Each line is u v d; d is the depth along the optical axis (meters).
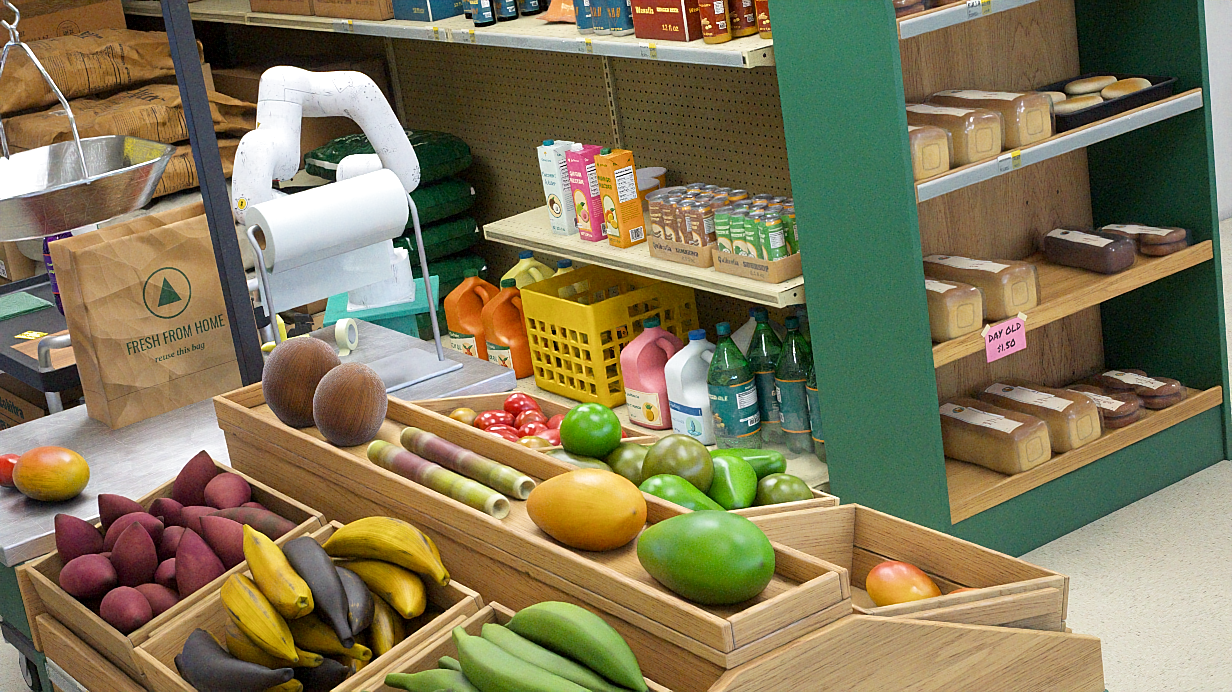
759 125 5.039
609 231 4.947
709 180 5.280
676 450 2.625
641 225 4.929
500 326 5.568
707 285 4.604
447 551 2.537
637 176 5.412
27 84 6.005
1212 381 4.665
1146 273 4.442
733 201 4.673
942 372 4.633
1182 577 4.166
